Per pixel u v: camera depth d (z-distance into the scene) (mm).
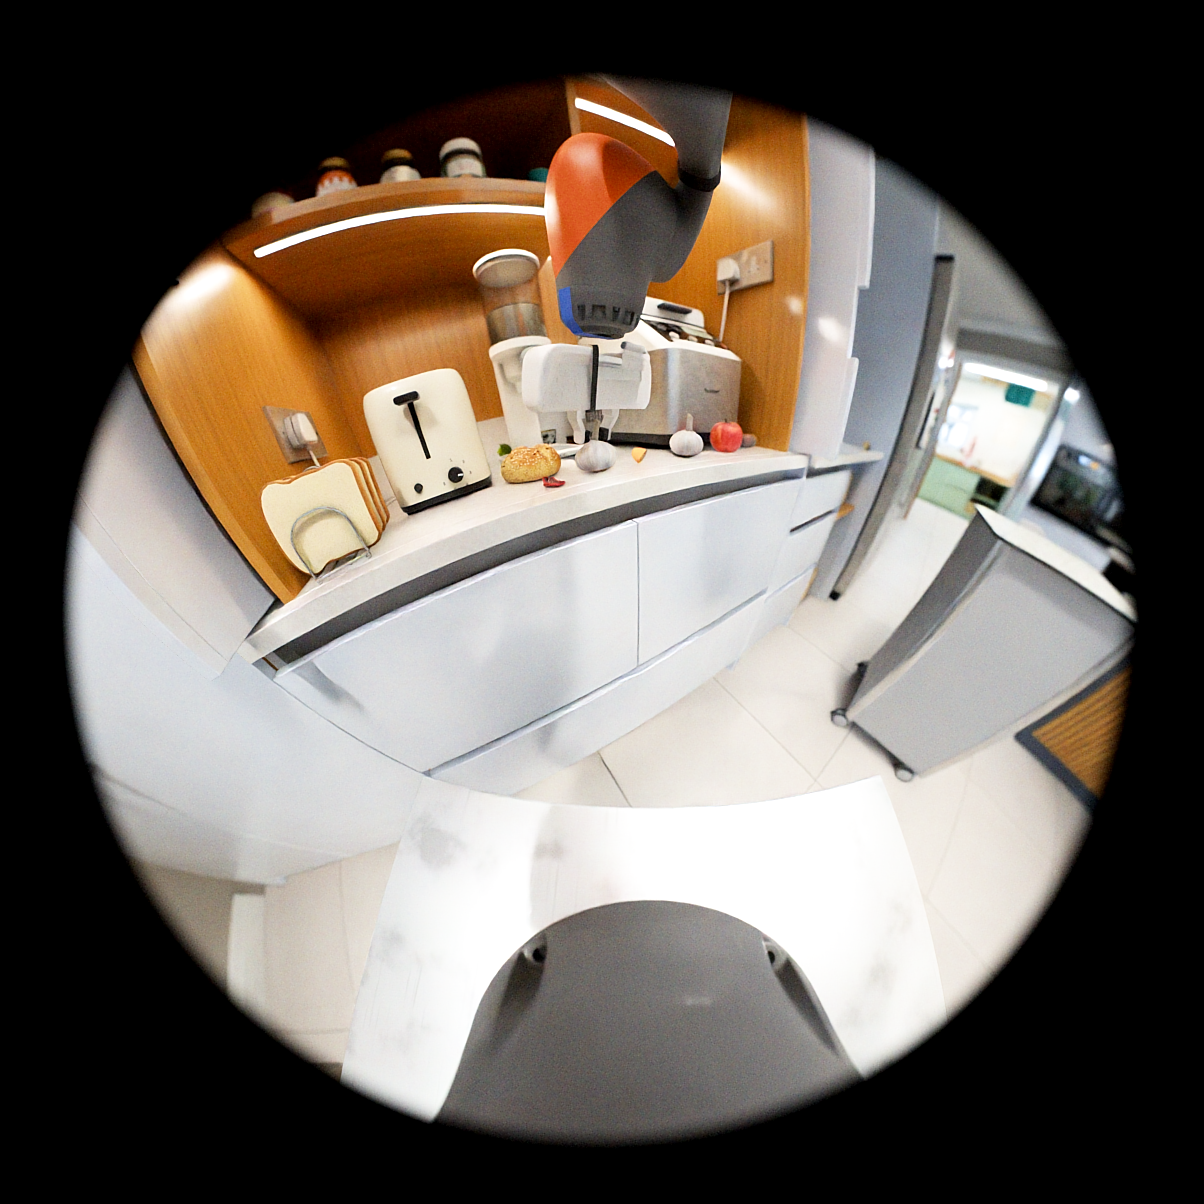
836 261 174
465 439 308
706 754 835
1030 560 178
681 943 80
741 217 204
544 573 321
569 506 282
